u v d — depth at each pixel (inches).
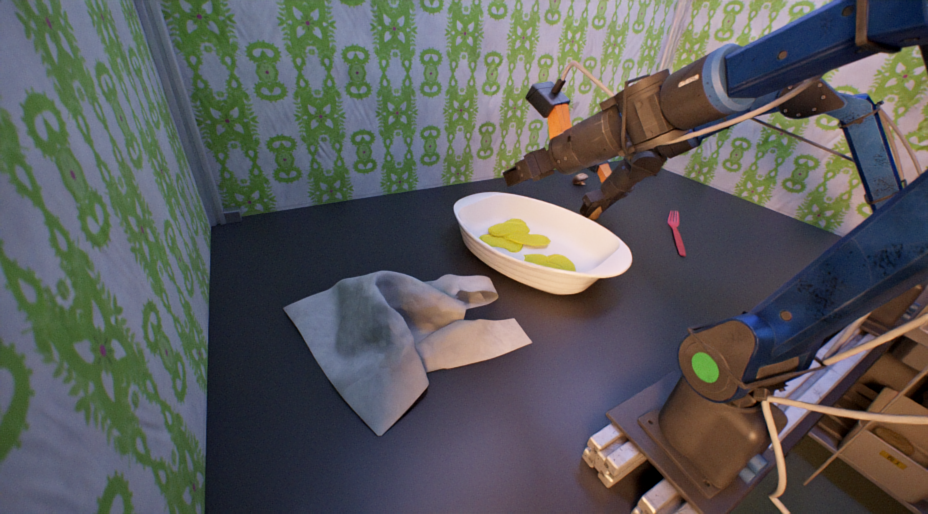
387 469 15.41
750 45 10.98
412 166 39.16
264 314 22.64
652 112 14.56
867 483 51.35
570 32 40.88
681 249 33.24
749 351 11.16
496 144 43.30
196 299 20.29
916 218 7.98
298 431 16.52
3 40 8.31
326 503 14.17
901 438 49.74
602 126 16.46
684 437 14.53
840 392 20.65
